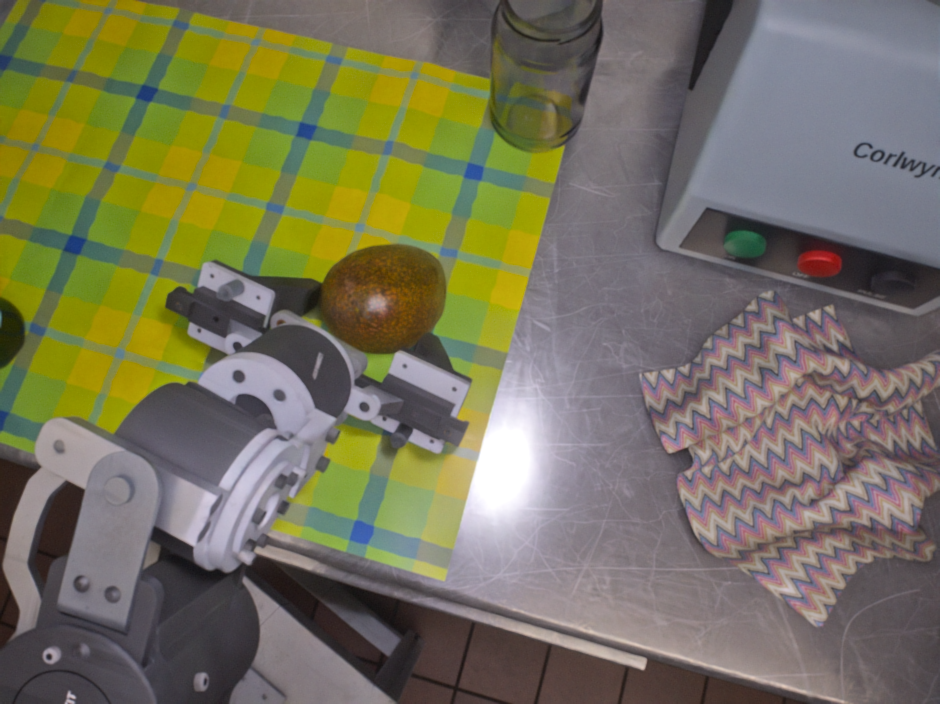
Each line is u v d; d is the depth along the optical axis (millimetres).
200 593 249
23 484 1339
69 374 466
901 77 316
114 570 203
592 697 1223
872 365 462
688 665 414
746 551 412
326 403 302
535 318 474
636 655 421
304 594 1278
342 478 445
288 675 805
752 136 360
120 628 203
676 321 472
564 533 435
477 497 442
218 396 255
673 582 426
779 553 422
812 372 390
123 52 537
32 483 223
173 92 526
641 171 503
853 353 462
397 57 533
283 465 241
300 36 537
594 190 500
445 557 431
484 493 443
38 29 546
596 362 465
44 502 223
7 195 502
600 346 468
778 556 423
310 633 818
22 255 491
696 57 476
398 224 492
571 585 427
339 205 498
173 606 232
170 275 484
